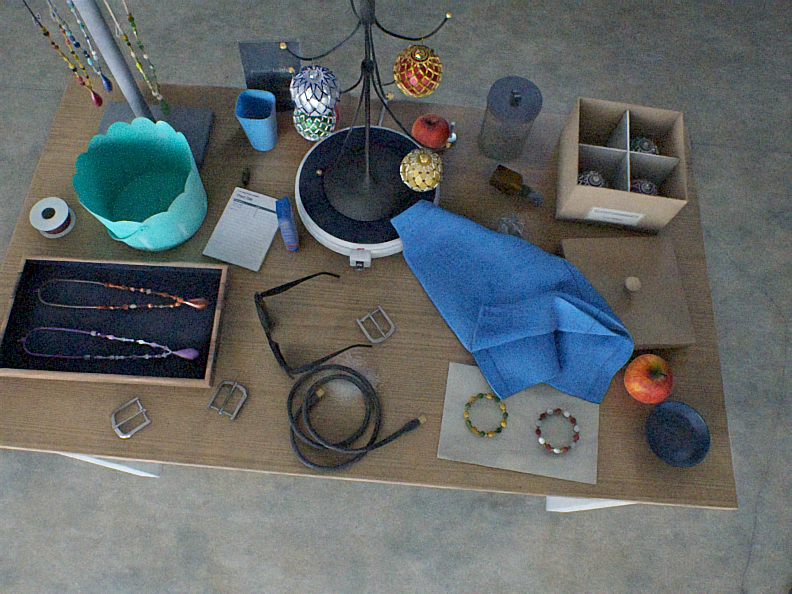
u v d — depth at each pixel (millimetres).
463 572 1515
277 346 913
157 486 1571
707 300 989
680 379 936
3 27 2151
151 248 977
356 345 899
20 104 2022
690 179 1079
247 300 964
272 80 1040
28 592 1465
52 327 930
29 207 1016
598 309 899
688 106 2106
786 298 1834
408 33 2191
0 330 906
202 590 1481
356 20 2208
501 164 1078
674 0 2303
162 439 877
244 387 907
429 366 932
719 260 1876
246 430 886
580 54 2180
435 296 971
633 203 956
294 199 1037
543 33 2213
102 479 1573
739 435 1668
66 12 2185
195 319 945
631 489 871
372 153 1018
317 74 734
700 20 2268
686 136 1115
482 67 2141
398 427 895
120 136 960
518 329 922
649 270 973
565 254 979
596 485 872
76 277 966
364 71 749
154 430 882
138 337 931
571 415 907
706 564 1538
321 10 2222
